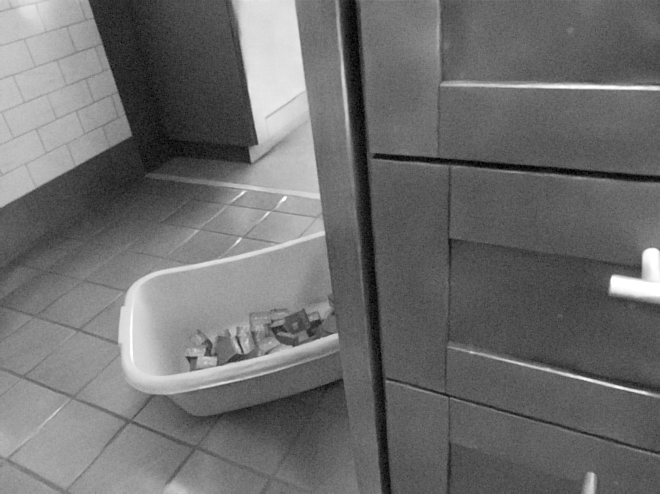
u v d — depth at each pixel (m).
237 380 0.868
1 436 1.017
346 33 0.337
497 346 0.421
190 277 1.124
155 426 0.992
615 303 0.356
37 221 1.640
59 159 1.672
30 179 1.597
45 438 1.000
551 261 0.360
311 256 1.169
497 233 0.358
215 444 0.942
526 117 0.309
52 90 1.612
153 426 0.993
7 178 1.534
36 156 1.602
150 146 2.000
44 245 1.633
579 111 0.294
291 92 2.024
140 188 1.901
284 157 1.975
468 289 0.404
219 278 1.142
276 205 1.668
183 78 1.860
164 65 1.867
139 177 1.974
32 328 1.290
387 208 0.387
